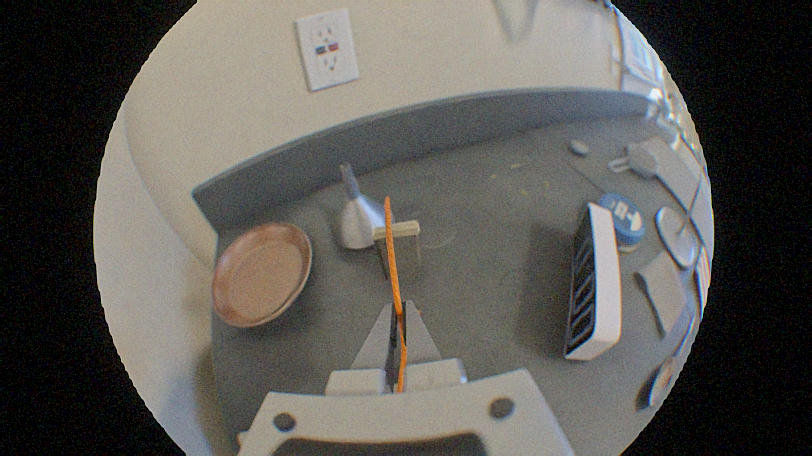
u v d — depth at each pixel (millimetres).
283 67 263
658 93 587
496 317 235
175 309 241
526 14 300
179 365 194
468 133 428
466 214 329
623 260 249
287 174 352
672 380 95
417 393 56
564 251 273
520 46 351
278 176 347
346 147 363
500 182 366
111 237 121
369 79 324
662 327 166
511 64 376
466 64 354
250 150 320
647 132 508
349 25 253
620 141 449
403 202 356
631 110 573
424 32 296
